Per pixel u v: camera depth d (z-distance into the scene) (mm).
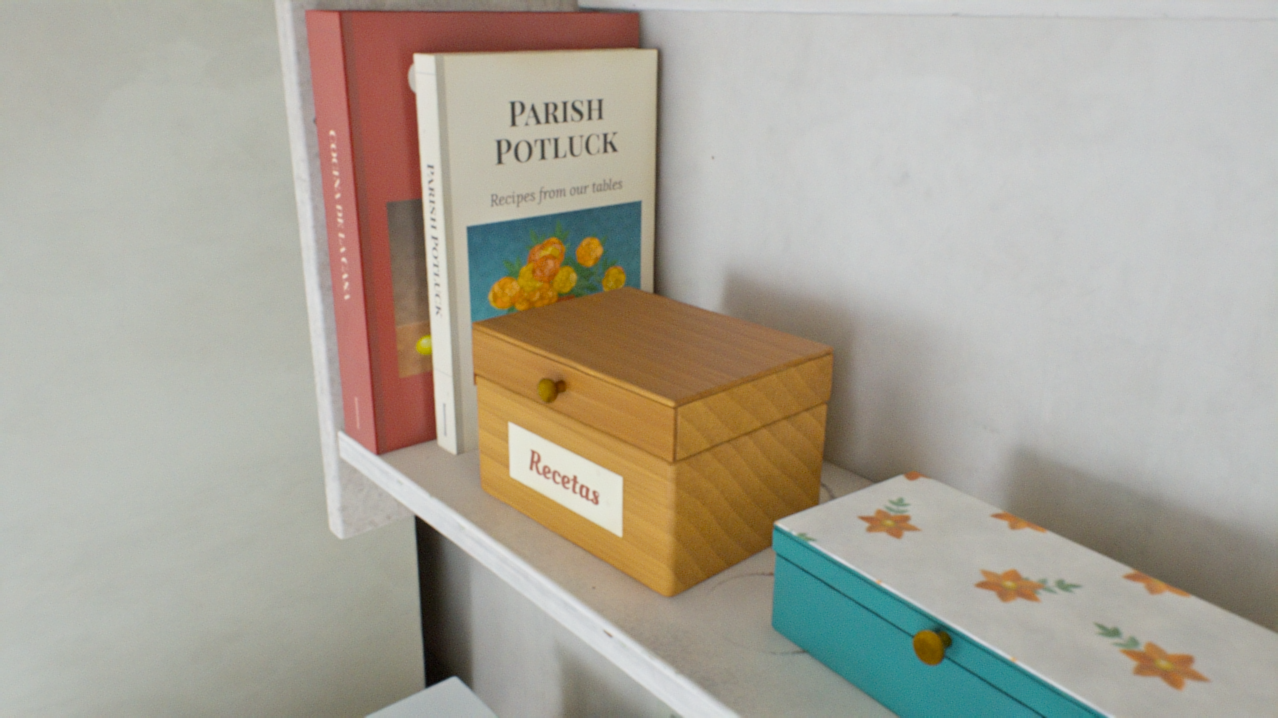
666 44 622
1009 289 480
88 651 765
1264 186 391
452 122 534
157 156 705
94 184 685
